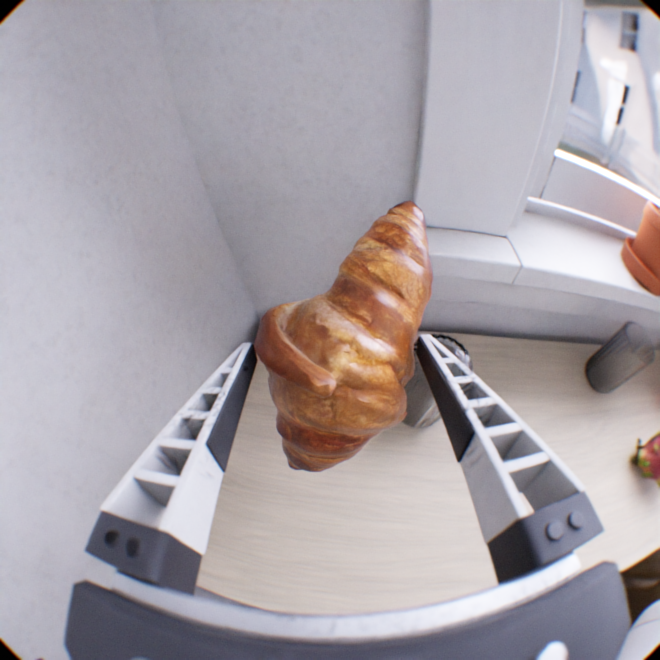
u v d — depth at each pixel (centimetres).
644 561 16.4
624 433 21.9
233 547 21.0
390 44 11.3
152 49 10.1
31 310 8.4
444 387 8.1
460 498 22.5
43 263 8.8
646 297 16.4
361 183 21.4
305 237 27.3
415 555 19.7
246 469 26.1
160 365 19.9
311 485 24.9
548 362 30.2
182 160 18.8
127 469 15.2
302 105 16.1
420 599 16.8
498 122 13.2
